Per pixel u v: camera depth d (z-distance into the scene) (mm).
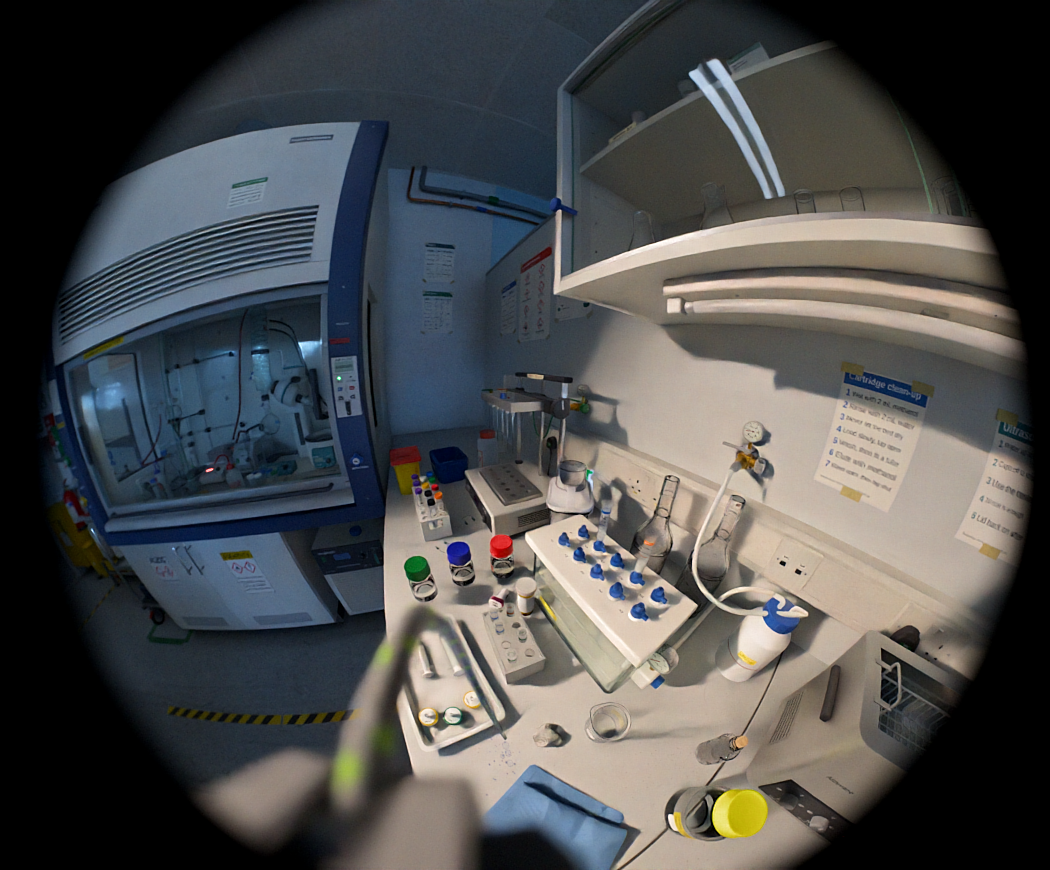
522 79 372
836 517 213
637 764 138
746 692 190
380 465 907
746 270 150
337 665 688
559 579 322
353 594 934
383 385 1297
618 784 115
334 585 867
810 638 205
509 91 442
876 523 145
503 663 276
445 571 515
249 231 284
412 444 1370
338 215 429
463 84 371
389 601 404
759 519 316
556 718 223
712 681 234
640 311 415
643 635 215
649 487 540
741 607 364
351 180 392
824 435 236
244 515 503
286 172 253
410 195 1026
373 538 953
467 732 185
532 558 580
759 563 309
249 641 542
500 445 1296
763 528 308
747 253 126
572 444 813
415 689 242
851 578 151
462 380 1674
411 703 215
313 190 342
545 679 288
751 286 152
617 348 644
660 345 521
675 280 223
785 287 124
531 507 652
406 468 799
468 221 1288
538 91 445
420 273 1284
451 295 1438
